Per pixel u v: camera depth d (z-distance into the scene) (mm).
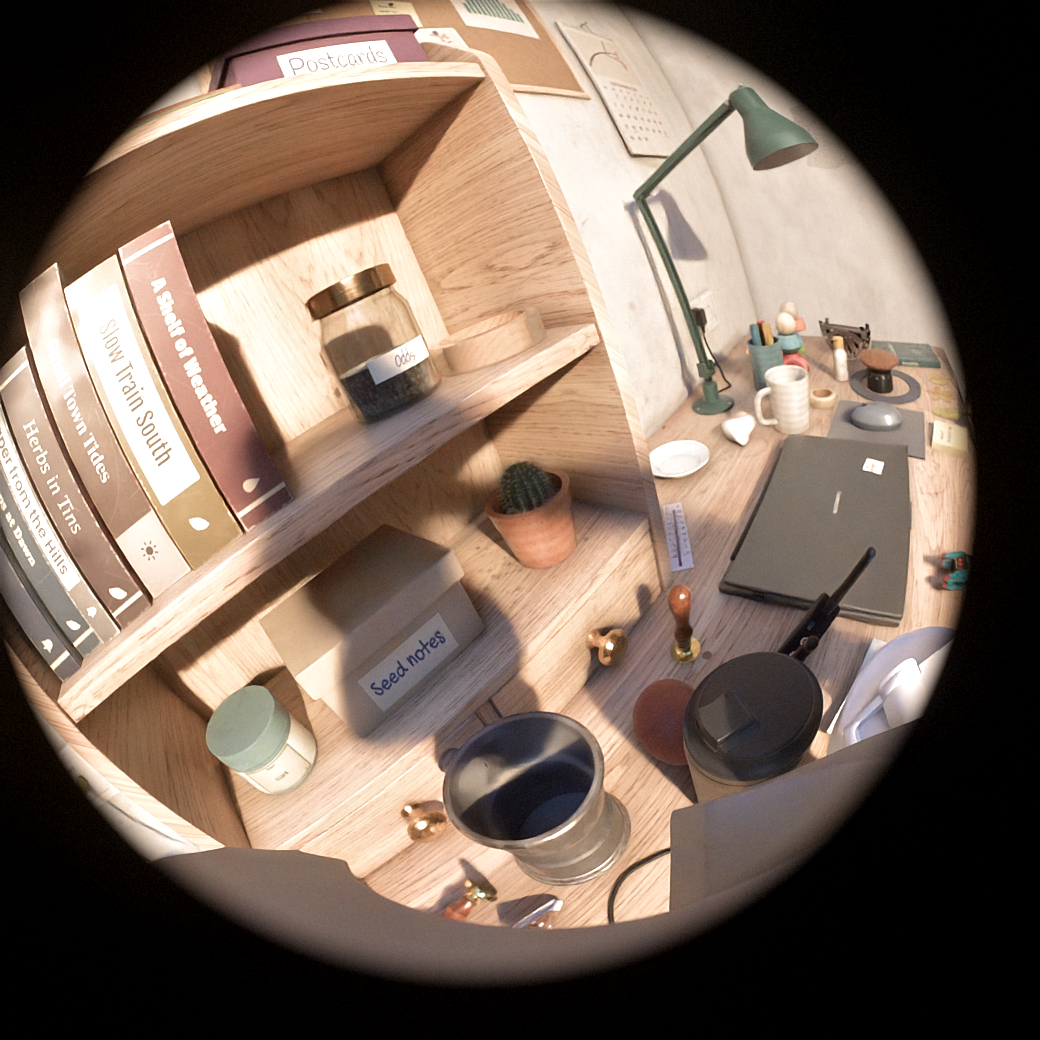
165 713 285
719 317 947
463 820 200
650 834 242
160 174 173
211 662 372
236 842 213
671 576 463
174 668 346
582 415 415
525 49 502
